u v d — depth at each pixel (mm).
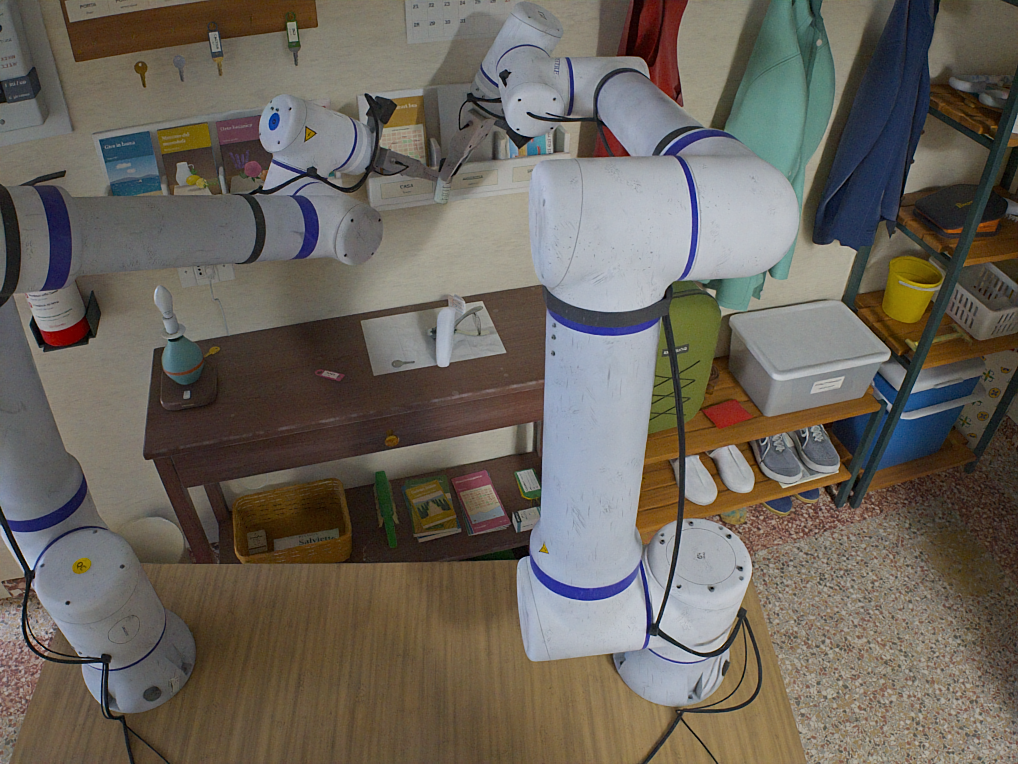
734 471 2242
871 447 2327
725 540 1127
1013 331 2100
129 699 1172
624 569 1020
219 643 1304
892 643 2002
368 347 1725
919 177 2039
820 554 2248
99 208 882
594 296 785
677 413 874
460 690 1244
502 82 1228
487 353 1706
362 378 1643
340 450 1622
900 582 2158
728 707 1211
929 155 1997
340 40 1423
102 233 879
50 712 1185
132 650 1131
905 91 1651
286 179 1243
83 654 1113
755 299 2166
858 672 1940
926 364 2000
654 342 844
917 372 2010
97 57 1295
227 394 1605
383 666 1277
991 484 2446
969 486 2443
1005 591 2111
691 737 1173
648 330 822
